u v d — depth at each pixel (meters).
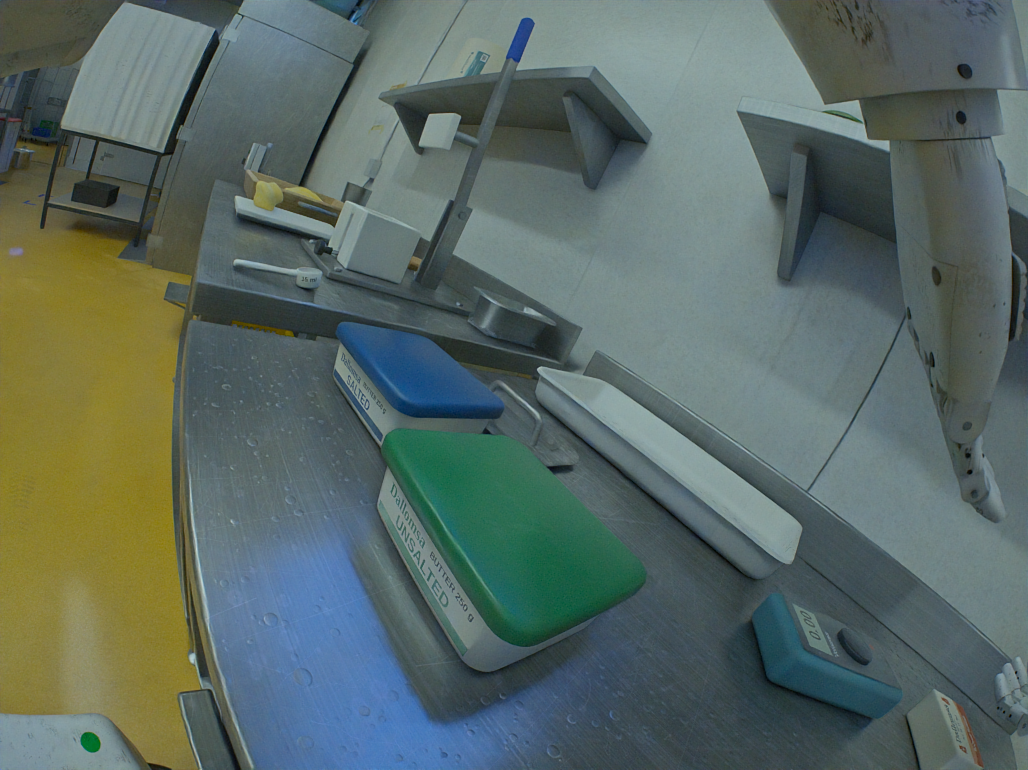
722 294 0.651
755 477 0.521
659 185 0.753
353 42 2.273
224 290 0.373
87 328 1.318
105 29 1.293
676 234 0.722
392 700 0.127
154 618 0.635
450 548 0.160
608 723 0.151
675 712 0.167
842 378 0.498
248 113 2.145
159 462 1.042
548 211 0.959
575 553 0.188
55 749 0.138
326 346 0.411
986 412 0.075
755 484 0.520
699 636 0.237
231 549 0.153
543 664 0.175
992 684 0.181
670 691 0.181
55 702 0.302
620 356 0.784
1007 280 0.058
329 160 2.383
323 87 2.357
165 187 2.041
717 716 0.169
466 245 1.167
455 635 0.160
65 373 1.032
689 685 0.189
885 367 0.450
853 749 0.146
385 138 1.754
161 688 0.509
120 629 0.552
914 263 0.098
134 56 1.581
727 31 0.637
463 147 1.260
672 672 0.197
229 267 0.427
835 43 0.066
